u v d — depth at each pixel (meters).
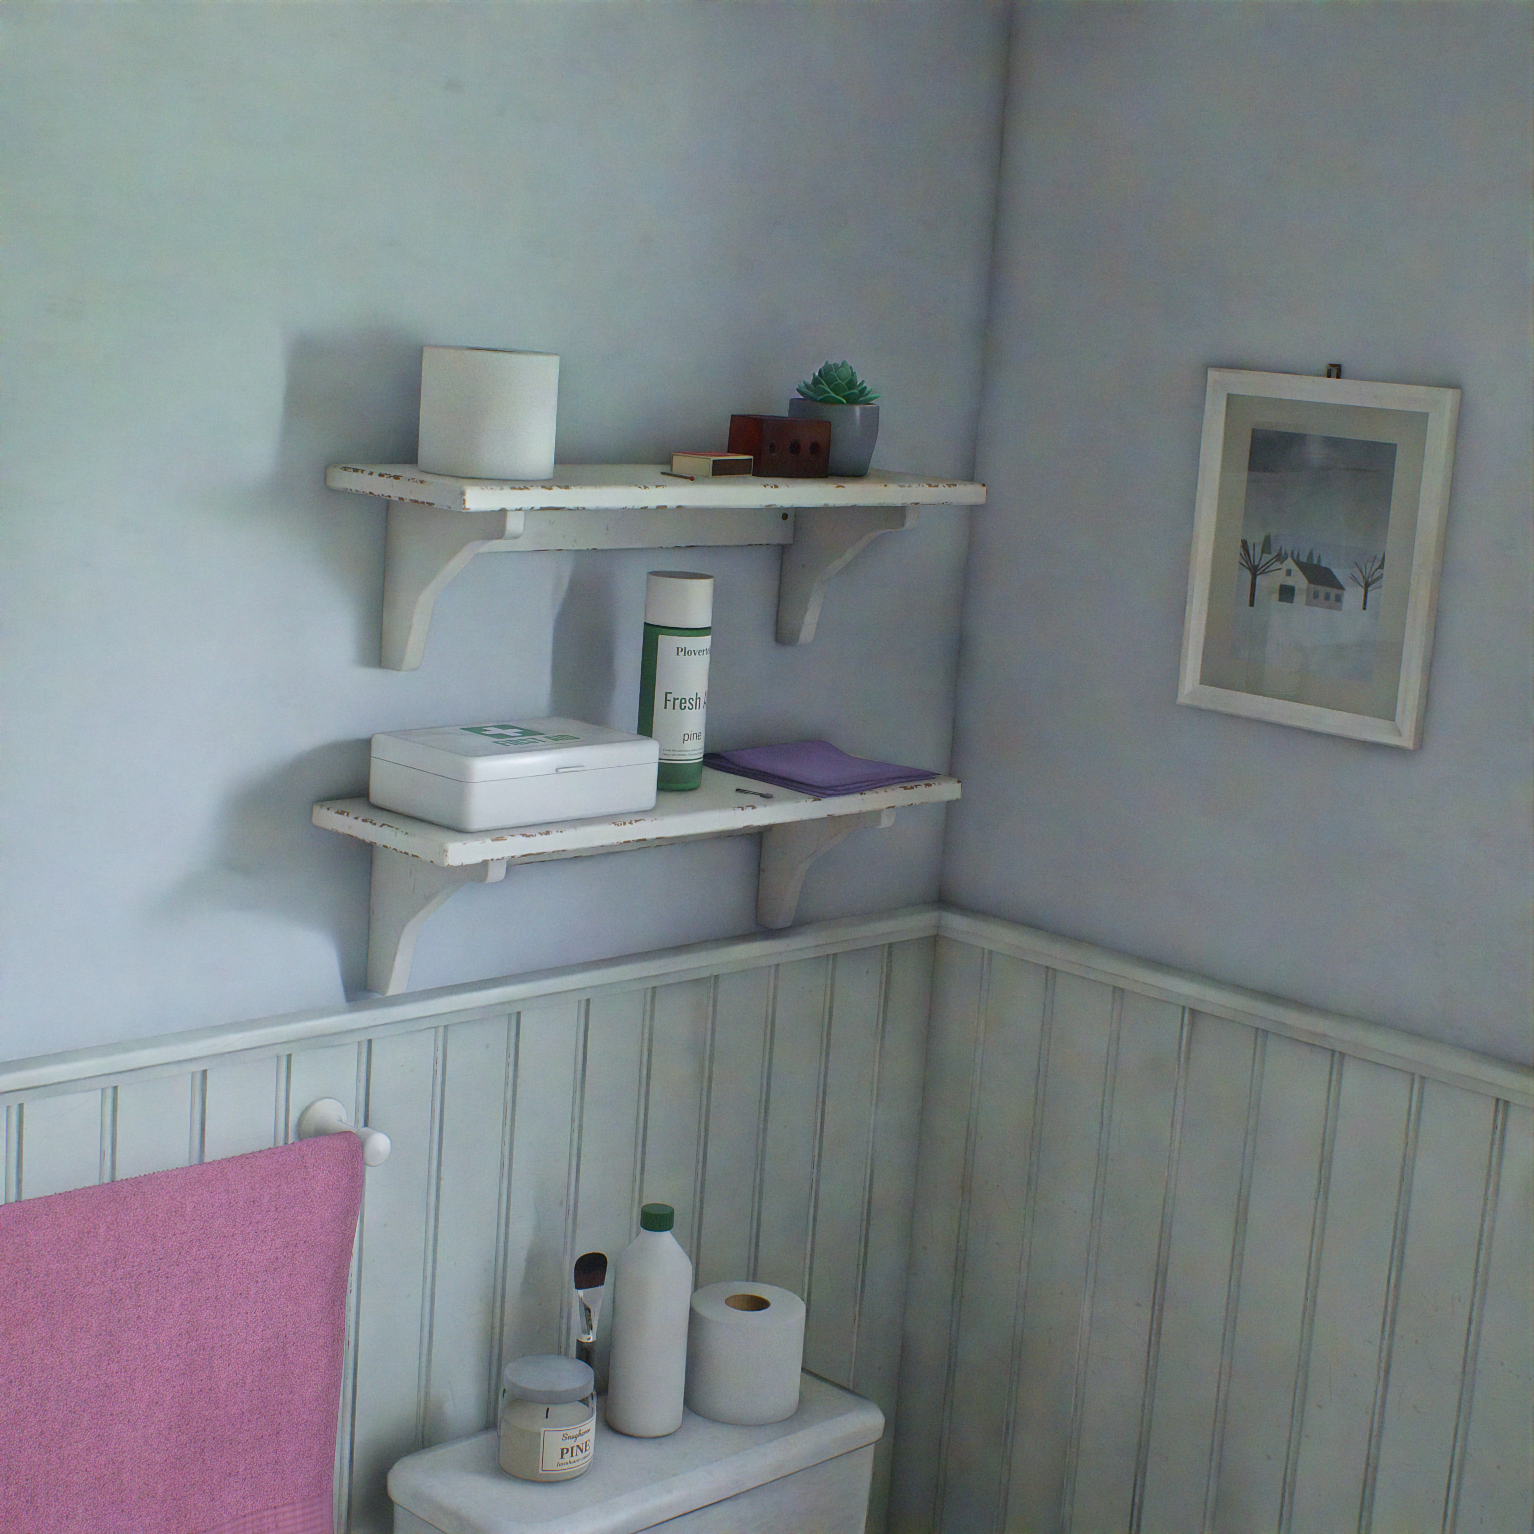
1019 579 2.693
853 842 2.694
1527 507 2.287
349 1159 2.175
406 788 2.164
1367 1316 2.454
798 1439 2.453
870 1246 2.810
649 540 2.402
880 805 2.437
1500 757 2.325
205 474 2.078
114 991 2.102
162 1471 2.094
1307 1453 2.513
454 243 2.208
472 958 2.361
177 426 2.052
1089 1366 2.695
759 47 2.411
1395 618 2.376
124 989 2.109
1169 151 2.522
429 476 2.098
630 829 2.219
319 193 2.106
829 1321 2.784
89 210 1.966
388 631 2.217
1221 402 2.484
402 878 2.230
